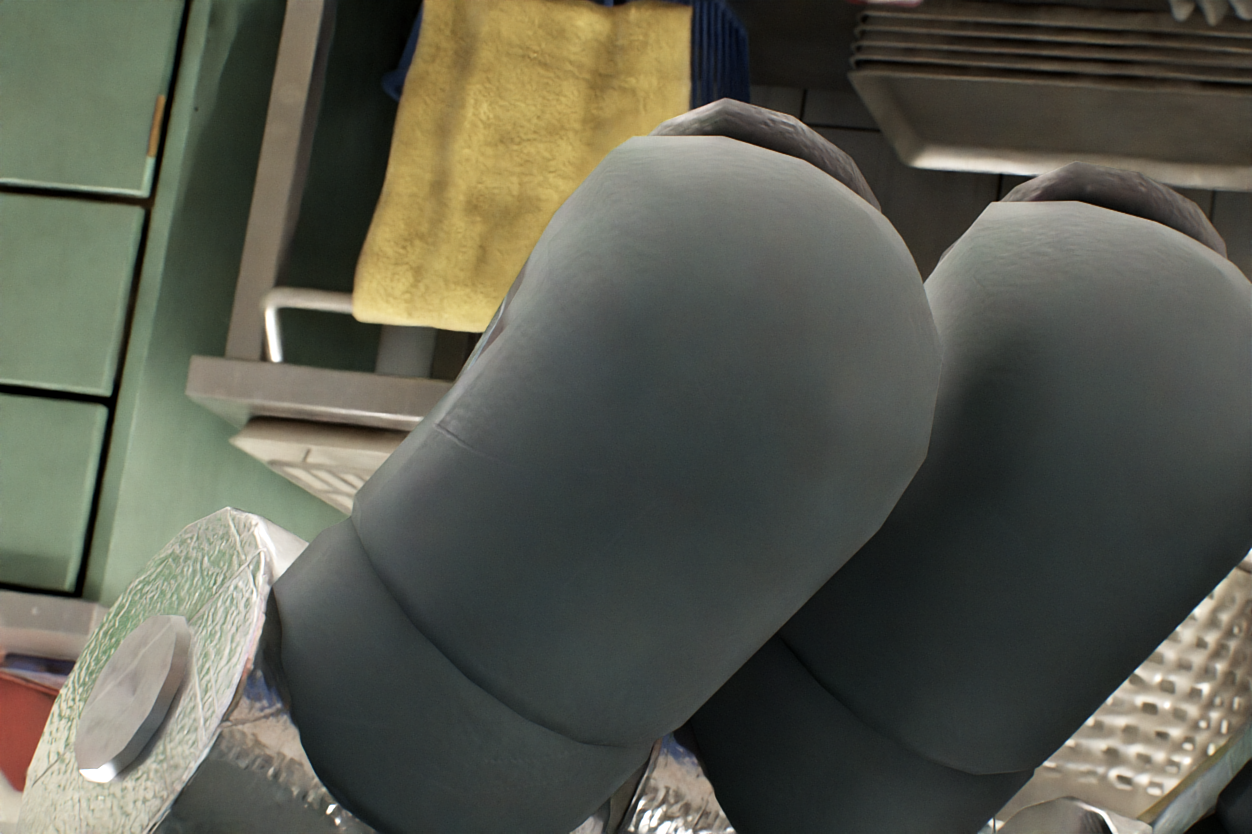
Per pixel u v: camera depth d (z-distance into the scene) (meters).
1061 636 0.117
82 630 2.550
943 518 0.116
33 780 0.120
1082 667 0.119
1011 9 2.764
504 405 0.106
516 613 0.107
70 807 0.116
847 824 0.122
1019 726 0.120
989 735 0.120
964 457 0.116
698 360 0.103
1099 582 0.116
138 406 2.617
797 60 3.024
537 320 0.106
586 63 2.491
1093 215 0.119
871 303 0.105
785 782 0.122
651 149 0.110
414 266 2.493
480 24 2.508
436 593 0.108
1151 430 0.114
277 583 0.112
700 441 0.104
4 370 2.629
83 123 2.661
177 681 0.113
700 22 2.950
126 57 2.665
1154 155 2.960
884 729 0.120
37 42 2.687
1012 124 2.933
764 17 2.914
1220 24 2.711
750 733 0.122
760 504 0.105
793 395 0.104
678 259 0.104
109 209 2.639
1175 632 2.775
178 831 0.110
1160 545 0.115
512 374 0.106
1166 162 2.966
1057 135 2.945
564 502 0.105
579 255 0.106
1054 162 2.997
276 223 2.609
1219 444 0.115
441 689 0.108
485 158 2.493
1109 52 2.729
